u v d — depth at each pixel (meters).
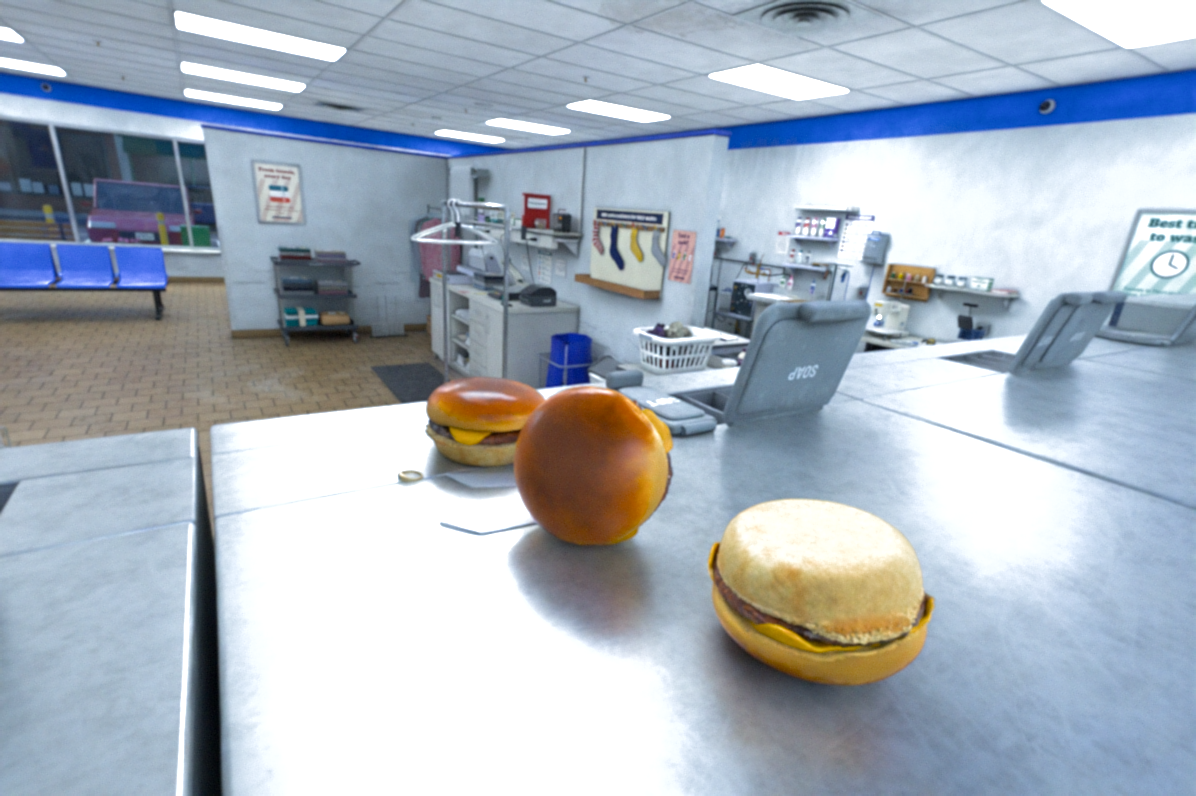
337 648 0.300
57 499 0.419
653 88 5.561
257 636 0.304
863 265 6.071
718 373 0.899
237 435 0.544
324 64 5.736
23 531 0.380
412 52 4.951
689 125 7.564
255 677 0.279
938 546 0.444
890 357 1.110
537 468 0.389
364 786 0.232
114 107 8.990
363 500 0.445
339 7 3.925
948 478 0.570
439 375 5.868
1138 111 4.240
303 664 0.289
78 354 5.682
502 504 0.454
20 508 0.405
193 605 0.327
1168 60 3.865
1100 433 0.746
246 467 0.484
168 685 0.272
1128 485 0.593
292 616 0.320
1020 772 0.262
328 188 6.762
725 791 0.241
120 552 0.365
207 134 6.045
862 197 6.000
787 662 0.280
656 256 4.072
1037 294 4.841
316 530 0.402
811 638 0.274
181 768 0.236
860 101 5.509
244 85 7.406
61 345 5.926
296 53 5.385
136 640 0.297
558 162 5.106
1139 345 1.457
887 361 1.073
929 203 5.463
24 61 7.303
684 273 3.892
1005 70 4.251
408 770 0.240
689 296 3.883
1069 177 4.592
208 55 5.845
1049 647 0.343
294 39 4.864
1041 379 1.019
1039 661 0.331
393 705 0.269
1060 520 0.502
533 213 5.191
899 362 1.078
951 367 1.062
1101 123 4.408
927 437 0.682
